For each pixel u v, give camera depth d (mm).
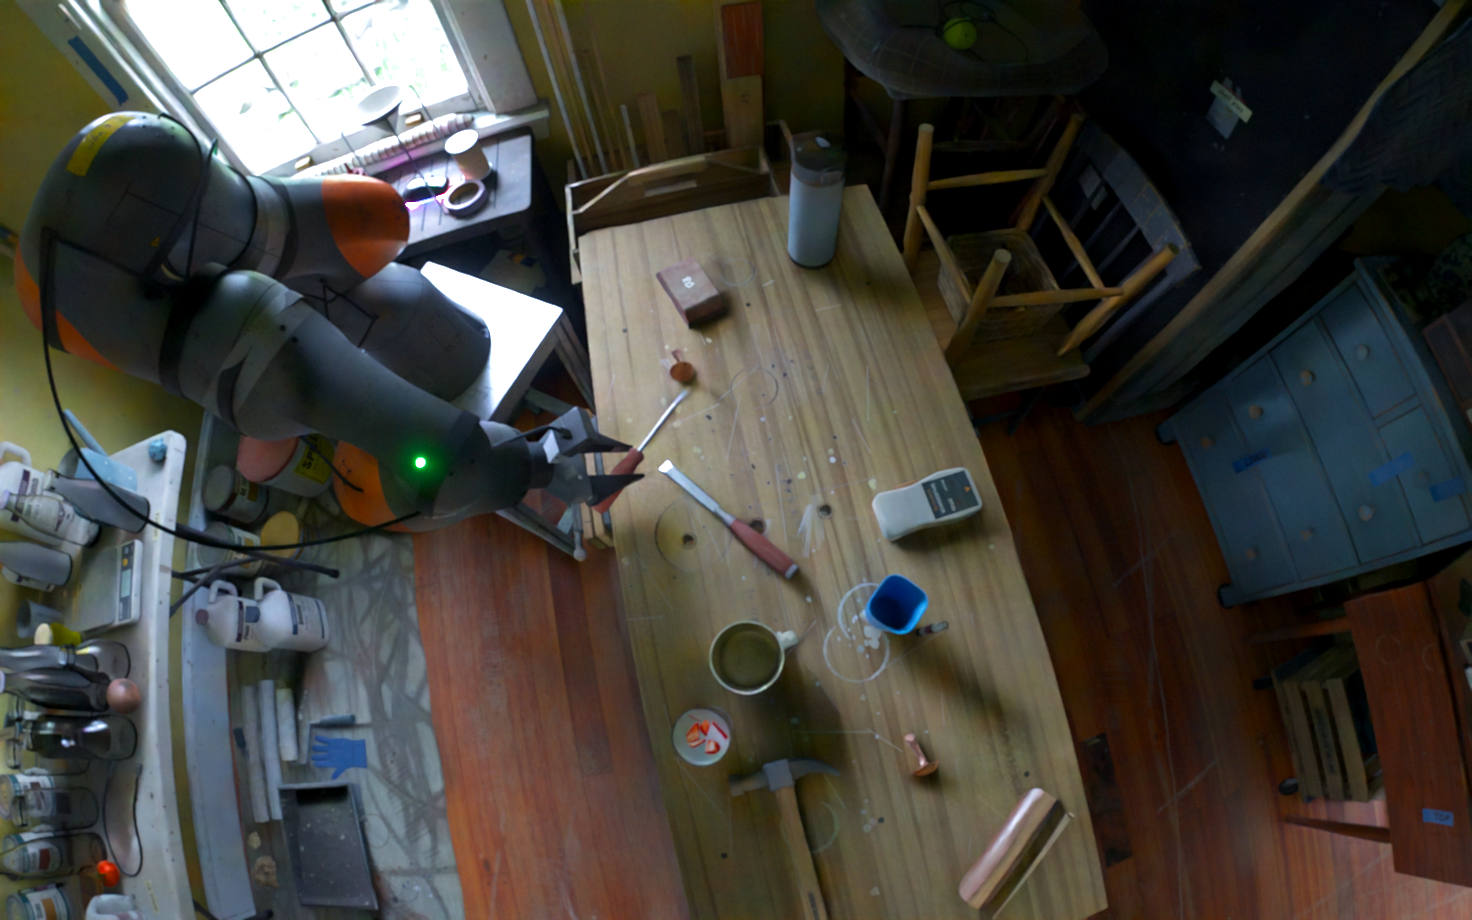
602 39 1107
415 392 478
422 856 1318
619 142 1304
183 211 340
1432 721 721
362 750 1416
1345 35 498
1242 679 1393
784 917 627
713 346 917
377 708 1468
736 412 875
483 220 1128
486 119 1200
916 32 842
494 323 1056
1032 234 1323
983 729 702
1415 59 407
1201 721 1364
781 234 996
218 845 1198
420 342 882
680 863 657
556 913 1271
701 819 677
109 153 254
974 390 1224
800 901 634
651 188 1251
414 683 1497
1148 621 1482
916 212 1129
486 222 1133
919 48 847
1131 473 1644
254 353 381
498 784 1399
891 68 884
